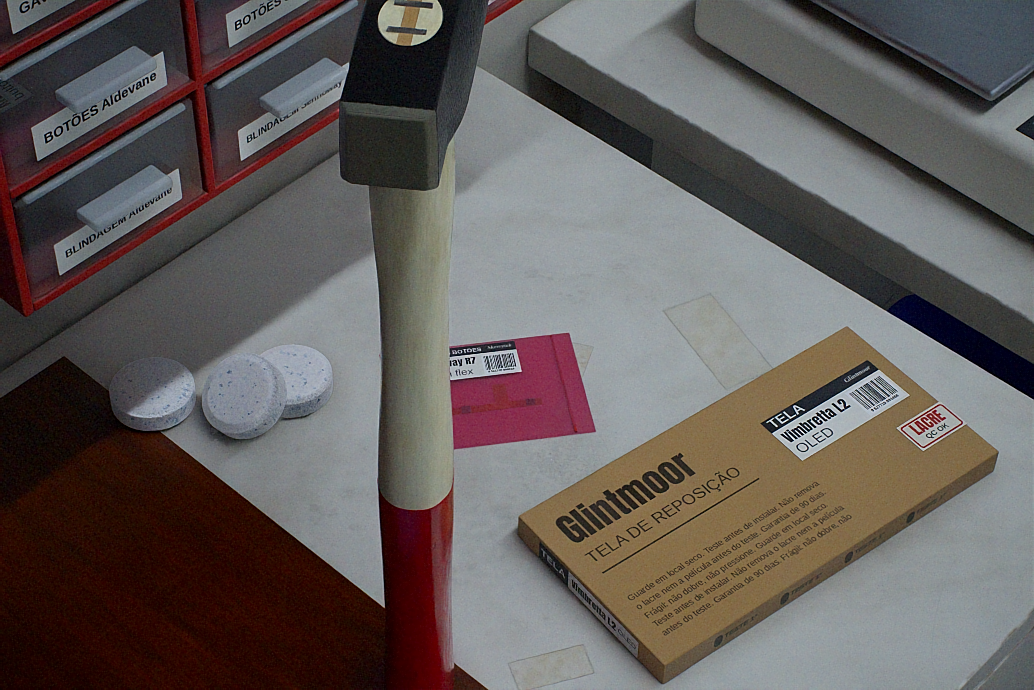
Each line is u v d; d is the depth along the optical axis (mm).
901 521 861
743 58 1060
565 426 905
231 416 888
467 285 964
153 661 816
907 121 999
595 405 913
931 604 841
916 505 861
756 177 1034
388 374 668
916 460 877
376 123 557
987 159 974
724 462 875
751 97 1061
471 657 820
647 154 1157
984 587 848
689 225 994
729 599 825
